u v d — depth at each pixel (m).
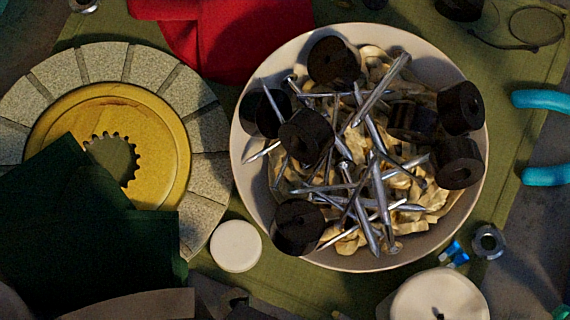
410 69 0.882
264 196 0.855
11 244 0.854
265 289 0.871
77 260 0.860
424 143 0.843
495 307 0.869
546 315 0.867
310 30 0.917
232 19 0.920
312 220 0.816
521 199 0.891
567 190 0.893
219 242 0.869
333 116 0.846
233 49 0.914
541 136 0.904
